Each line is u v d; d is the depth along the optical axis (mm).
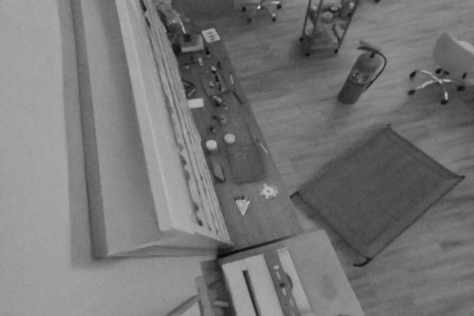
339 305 1197
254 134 1601
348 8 2532
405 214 2075
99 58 476
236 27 3308
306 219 2246
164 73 879
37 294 237
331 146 2542
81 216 336
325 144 2553
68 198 323
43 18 416
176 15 2037
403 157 2292
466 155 2461
